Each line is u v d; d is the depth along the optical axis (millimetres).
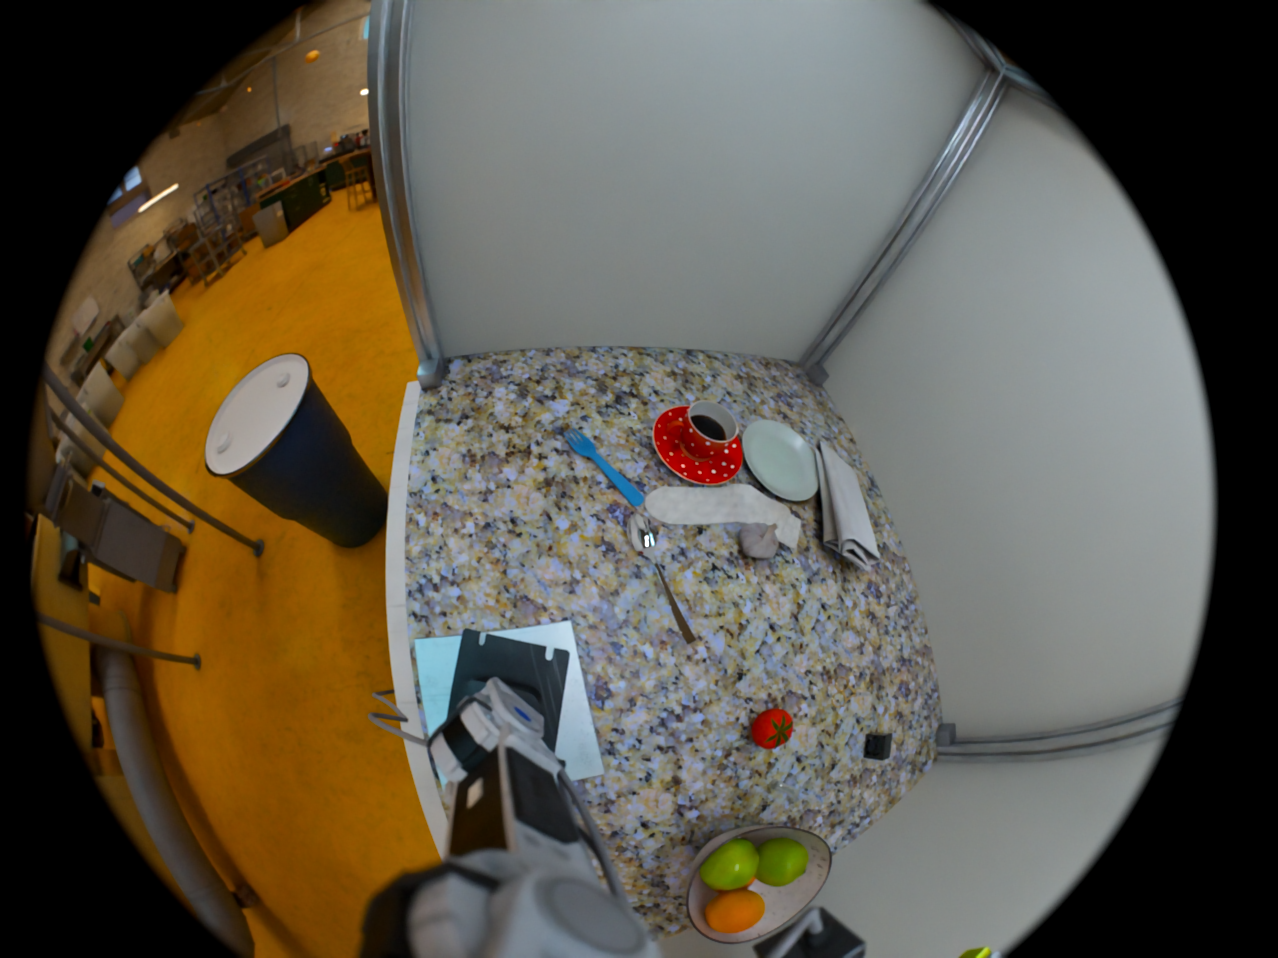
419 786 262
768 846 225
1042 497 242
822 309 579
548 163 272
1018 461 284
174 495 430
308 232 2329
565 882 53
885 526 565
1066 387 165
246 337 1377
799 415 643
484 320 490
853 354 605
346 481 817
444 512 418
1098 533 132
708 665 397
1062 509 203
